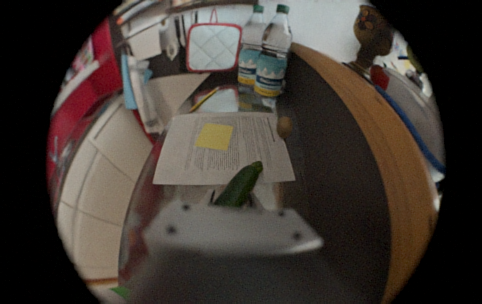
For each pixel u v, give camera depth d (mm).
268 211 102
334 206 142
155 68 461
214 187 222
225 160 252
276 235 70
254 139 288
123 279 84
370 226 71
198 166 240
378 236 56
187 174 229
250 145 278
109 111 464
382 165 64
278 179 241
